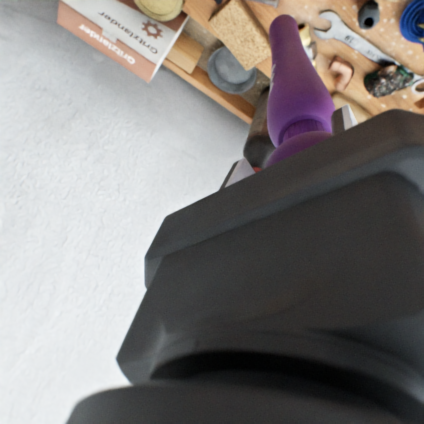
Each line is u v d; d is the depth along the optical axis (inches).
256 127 24.46
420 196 2.82
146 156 24.20
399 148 2.86
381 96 21.69
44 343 17.15
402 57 20.74
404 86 20.74
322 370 2.05
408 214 2.46
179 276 3.75
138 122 24.79
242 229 3.66
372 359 2.07
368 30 19.98
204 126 28.15
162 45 20.51
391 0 15.56
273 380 2.17
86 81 23.63
